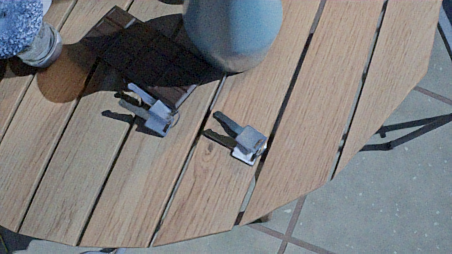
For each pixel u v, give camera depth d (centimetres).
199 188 45.8
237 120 47.7
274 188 45.4
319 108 47.6
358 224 113.0
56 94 49.9
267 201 45.0
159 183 46.2
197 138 50.4
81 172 47.0
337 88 48.1
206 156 46.7
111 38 50.4
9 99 50.1
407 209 113.2
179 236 44.5
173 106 47.2
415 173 115.9
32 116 49.3
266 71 49.2
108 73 50.2
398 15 50.5
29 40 41.5
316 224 113.7
